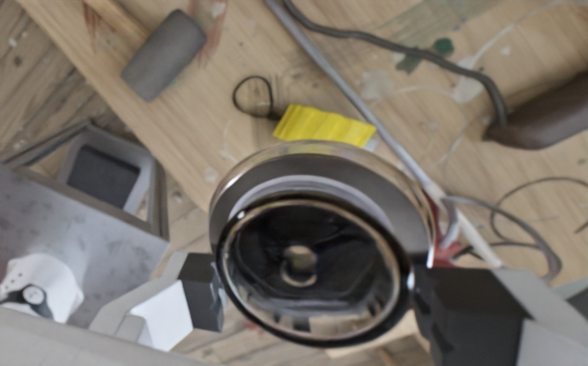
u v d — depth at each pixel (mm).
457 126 335
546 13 288
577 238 341
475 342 52
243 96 381
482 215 357
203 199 442
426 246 67
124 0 380
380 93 343
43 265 603
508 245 345
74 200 565
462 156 343
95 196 1198
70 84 1314
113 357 54
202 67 382
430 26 313
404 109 342
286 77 362
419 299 66
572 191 328
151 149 437
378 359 1375
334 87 353
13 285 567
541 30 293
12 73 1369
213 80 384
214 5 356
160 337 81
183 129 415
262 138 392
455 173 350
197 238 1406
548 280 297
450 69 315
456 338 54
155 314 79
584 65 293
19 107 1418
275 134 372
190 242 1423
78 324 674
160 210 687
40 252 631
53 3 403
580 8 281
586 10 280
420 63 325
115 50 403
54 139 865
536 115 291
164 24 336
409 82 333
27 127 1443
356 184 74
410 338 1301
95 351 57
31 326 70
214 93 389
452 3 302
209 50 374
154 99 411
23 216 610
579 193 327
